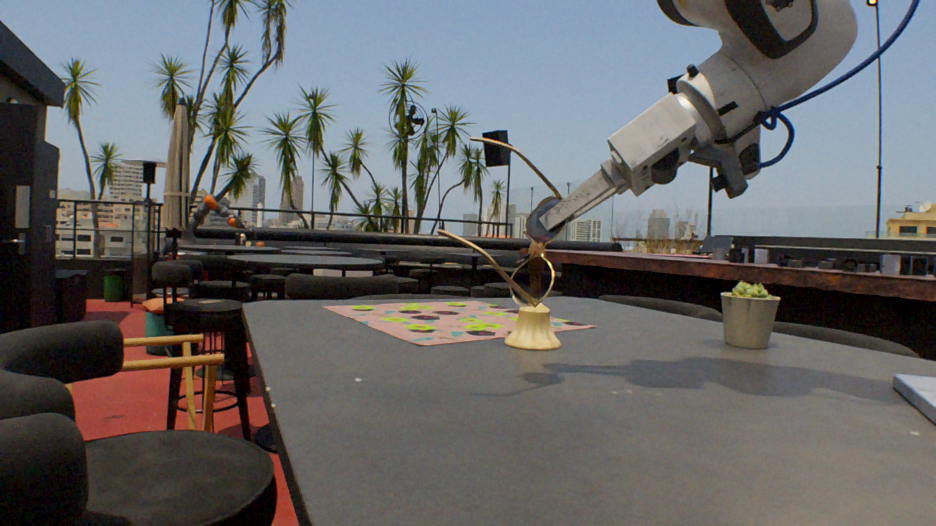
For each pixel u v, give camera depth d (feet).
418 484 0.988
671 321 3.342
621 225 23.833
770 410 1.497
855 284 6.804
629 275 12.263
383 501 0.913
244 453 2.728
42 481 1.242
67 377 2.567
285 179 28.691
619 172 1.669
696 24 1.682
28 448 1.238
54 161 15.129
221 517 2.105
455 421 1.355
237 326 8.044
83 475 1.355
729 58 1.534
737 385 1.785
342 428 1.261
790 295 8.579
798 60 1.456
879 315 7.192
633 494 0.970
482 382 1.745
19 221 10.611
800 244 15.611
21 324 10.717
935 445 1.167
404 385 1.667
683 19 1.703
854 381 1.837
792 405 1.545
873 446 1.184
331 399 1.481
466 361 2.038
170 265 7.390
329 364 1.881
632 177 1.632
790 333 3.915
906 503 0.882
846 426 1.339
